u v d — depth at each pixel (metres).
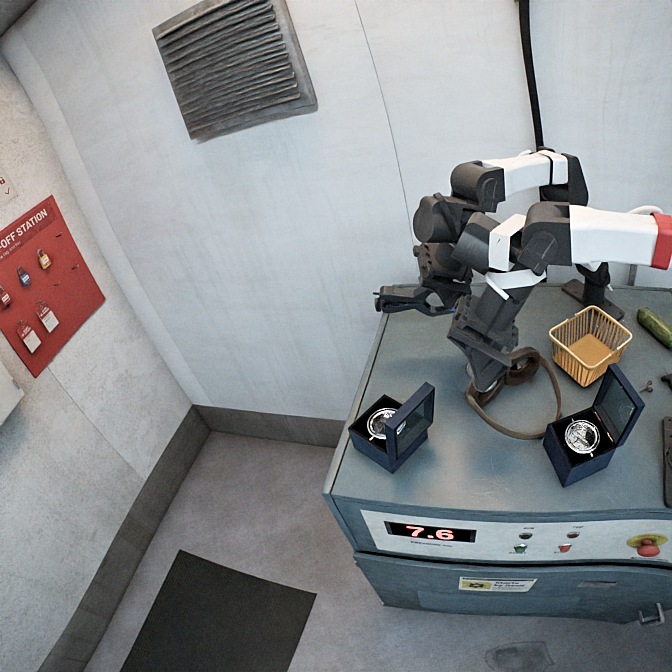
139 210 1.343
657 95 0.614
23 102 1.062
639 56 0.584
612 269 0.948
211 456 2.162
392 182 1.026
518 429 0.697
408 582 0.946
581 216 0.382
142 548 1.721
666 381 0.630
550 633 1.029
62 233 1.335
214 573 1.592
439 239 0.586
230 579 1.555
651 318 0.730
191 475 2.086
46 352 1.300
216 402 2.073
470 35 0.678
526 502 0.582
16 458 1.141
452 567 0.797
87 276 1.485
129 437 1.731
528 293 0.483
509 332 0.530
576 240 0.386
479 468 0.662
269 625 1.352
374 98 0.875
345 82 0.864
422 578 0.890
